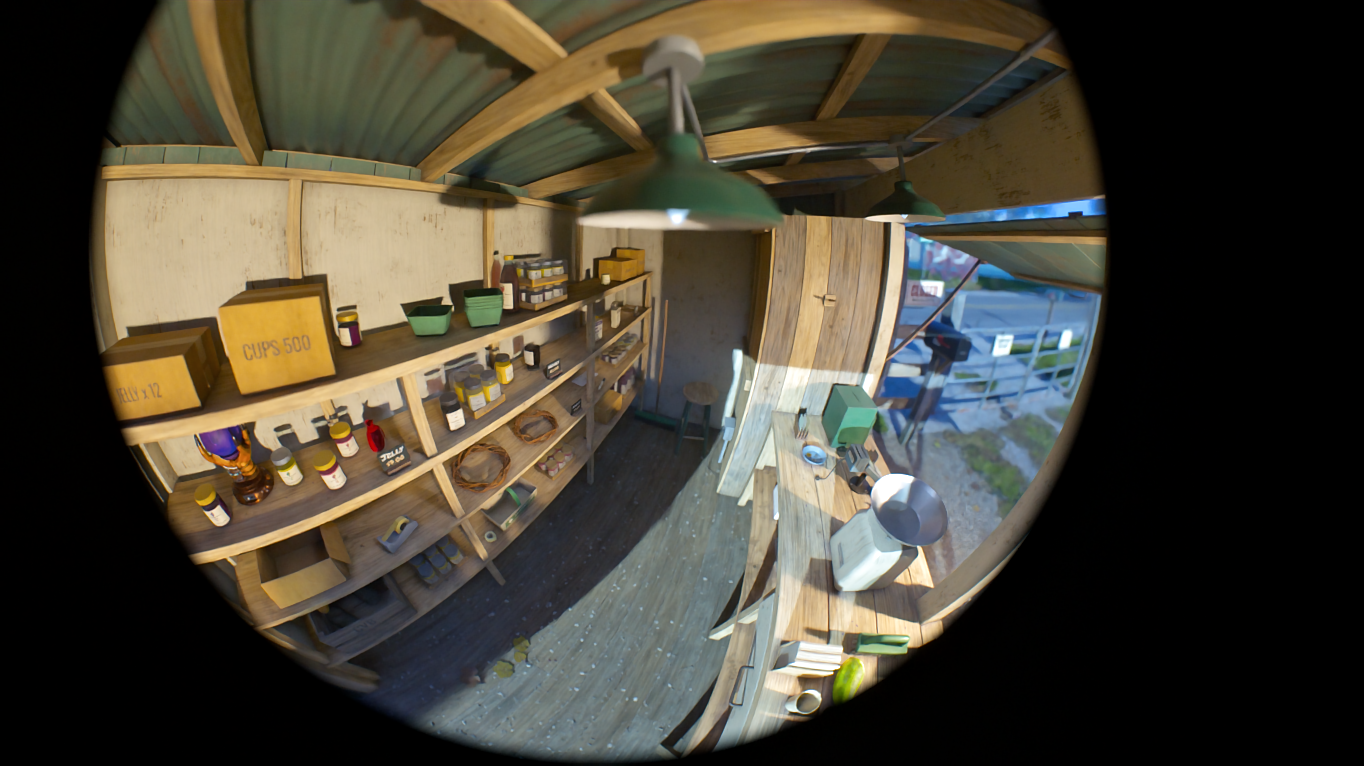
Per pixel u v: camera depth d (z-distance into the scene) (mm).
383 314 667
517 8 294
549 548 873
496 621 366
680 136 304
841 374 884
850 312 876
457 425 634
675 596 547
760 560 490
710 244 1929
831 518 371
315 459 263
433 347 592
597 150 1002
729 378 1869
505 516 822
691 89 578
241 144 184
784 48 356
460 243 945
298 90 258
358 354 464
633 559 811
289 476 194
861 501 369
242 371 161
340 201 528
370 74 331
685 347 2072
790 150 669
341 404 491
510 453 900
